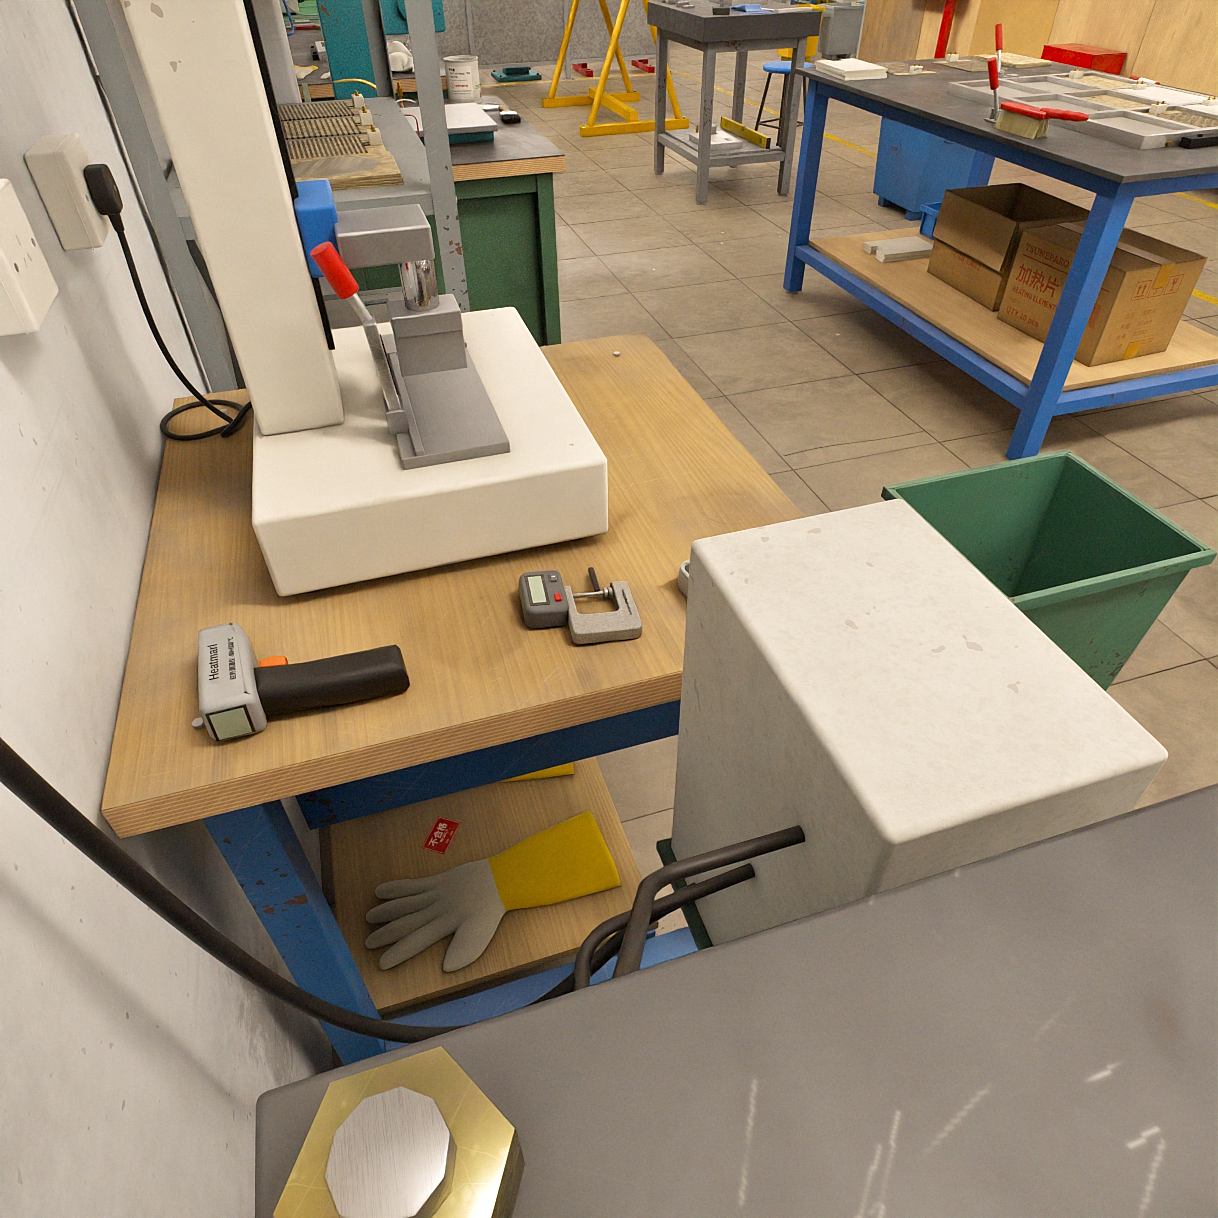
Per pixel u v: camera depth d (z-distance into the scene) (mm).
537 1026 208
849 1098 195
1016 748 405
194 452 982
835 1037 205
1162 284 2328
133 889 476
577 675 696
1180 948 221
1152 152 2016
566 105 6540
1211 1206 178
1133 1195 180
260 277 715
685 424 1020
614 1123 191
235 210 678
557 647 722
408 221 716
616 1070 200
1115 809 423
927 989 214
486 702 674
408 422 791
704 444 983
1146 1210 178
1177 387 2417
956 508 1623
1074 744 407
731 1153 186
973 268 2807
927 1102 194
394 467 761
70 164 773
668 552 824
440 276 2309
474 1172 163
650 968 219
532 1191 181
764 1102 194
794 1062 201
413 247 716
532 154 2152
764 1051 203
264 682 642
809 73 2929
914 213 4201
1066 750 404
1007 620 476
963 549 1700
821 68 2938
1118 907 230
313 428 816
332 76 2124
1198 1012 209
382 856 1260
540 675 697
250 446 991
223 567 813
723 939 662
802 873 472
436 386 859
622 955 324
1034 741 408
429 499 738
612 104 6071
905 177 4146
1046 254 2476
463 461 768
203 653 659
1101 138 2130
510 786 1356
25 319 605
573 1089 197
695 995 213
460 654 717
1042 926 226
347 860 1256
